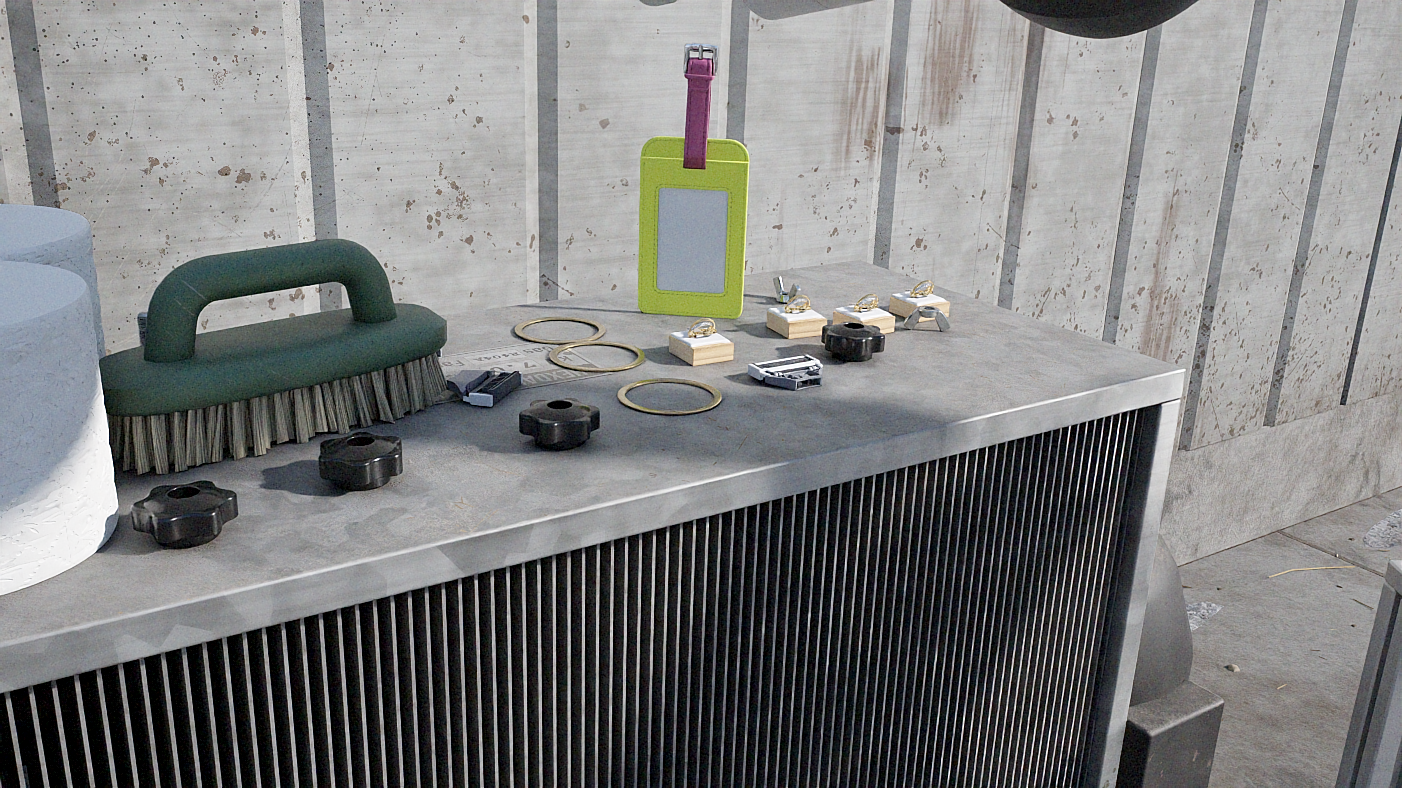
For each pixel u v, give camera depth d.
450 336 0.789
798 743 0.700
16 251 0.549
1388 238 2.229
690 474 0.598
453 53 1.200
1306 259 2.105
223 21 1.081
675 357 0.764
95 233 1.075
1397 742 0.880
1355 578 2.153
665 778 0.659
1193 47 1.786
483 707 0.587
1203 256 1.946
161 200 1.096
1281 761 1.654
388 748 0.567
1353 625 1.996
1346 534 2.318
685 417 0.669
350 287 0.641
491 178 1.259
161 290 0.576
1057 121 1.680
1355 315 2.243
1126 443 0.790
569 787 0.616
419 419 0.653
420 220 1.231
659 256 0.839
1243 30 1.837
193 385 0.571
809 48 1.424
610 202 1.342
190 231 1.117
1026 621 0.782
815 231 1.508
